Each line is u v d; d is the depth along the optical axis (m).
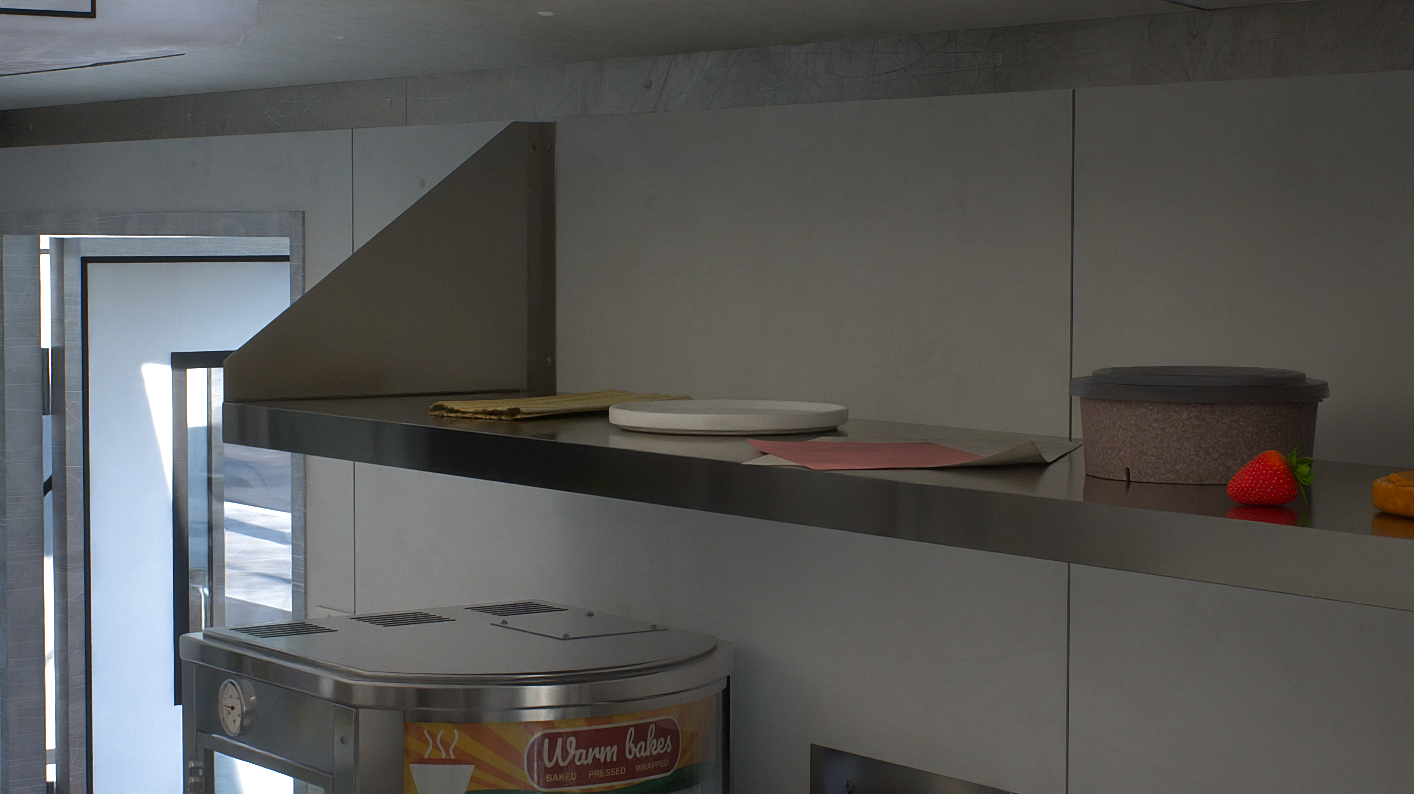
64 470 4.201
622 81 2.843
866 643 2.559
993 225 2.401
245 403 2.754
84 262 4.198
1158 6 2.198
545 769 2.453
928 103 2.464
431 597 3.192
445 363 2.918
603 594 2.906
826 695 2.609
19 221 4.116
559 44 2.782
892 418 2.518
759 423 2.334
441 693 2.425
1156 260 2.245
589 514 2.923
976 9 2.301
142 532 4.289
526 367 2.975
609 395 2.725
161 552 4.312
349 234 3.320
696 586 2.772
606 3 2.456
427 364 2.905
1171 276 2.232
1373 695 2.079
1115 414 1.932
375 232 3.269
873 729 2.555
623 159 2.850
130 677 4.286
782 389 2.648
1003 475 1.974
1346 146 2.082
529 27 2.670
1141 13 2.240
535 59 2.922
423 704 2.426
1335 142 2.091
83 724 4.235
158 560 4.309
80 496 4.214
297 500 3.440
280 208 3.459
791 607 2.648
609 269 2.878
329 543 3.385
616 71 2.852
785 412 2.481
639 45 2.731
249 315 4.396
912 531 1.923
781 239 2.642
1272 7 2.134
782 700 2.664
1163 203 2.236
